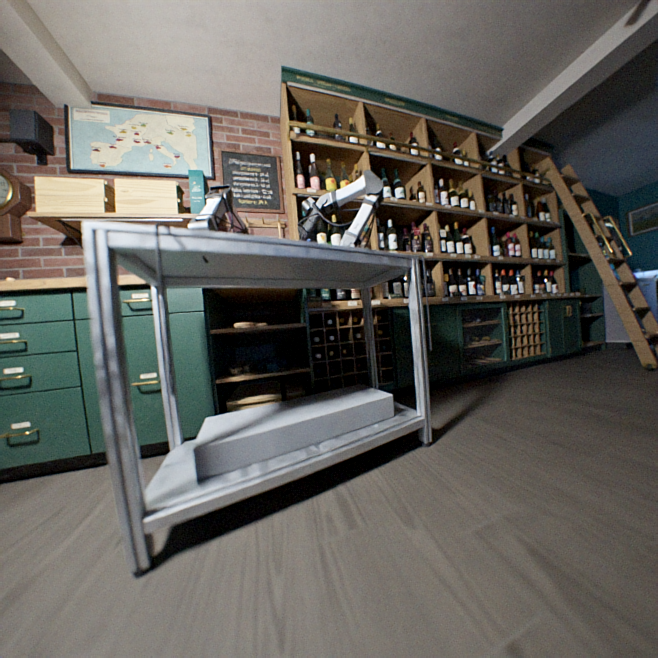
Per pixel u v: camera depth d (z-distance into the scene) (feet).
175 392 2.471
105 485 2.394
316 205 3.060
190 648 1.003
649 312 5.022
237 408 3.379
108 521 1.859
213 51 3.808
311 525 1.707
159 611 1.167
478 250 6.075
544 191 6.859
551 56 4.188
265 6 3.289
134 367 2.788
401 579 1.248
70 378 2.585
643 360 4.609
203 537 1.657
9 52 3.079
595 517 1.456
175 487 1.676
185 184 4.673
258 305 5.111
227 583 1.307
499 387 4.653
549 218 6.807
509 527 1.487
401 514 1.726
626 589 1.032
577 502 1.601
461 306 5.049
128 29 3.342
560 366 5.837
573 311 6.404
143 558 1.371
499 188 6.603
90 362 2.647
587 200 5.850
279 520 1.782
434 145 5.570
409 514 1.717
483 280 5.875
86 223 1.277
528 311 5.870
